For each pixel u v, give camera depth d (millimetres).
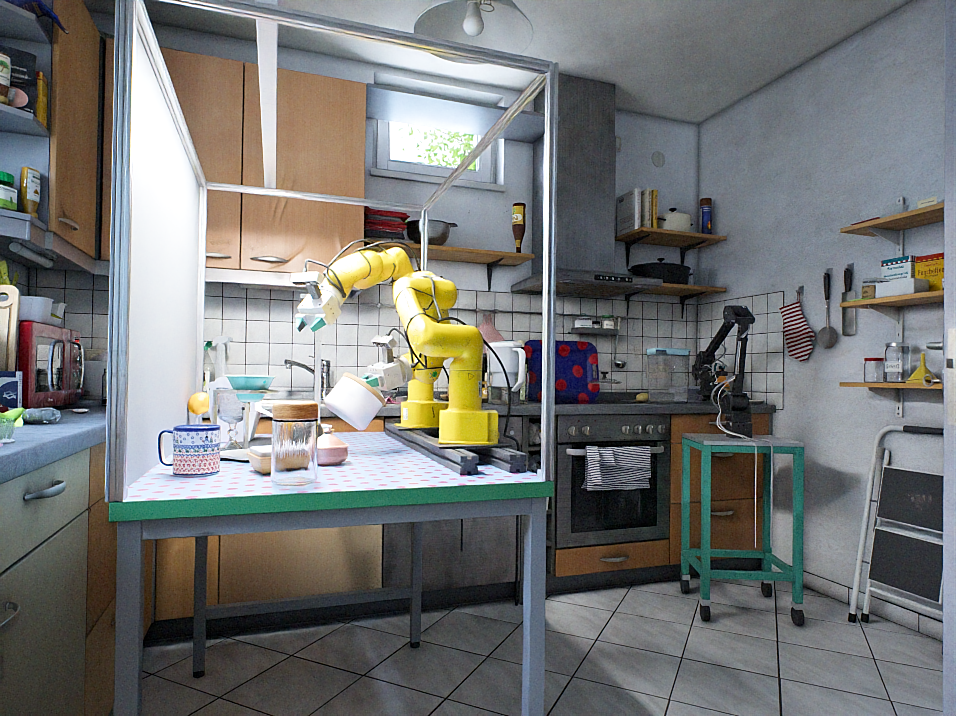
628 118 3454
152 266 1233
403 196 3010
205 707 1754
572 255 3033
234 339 2737
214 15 2581
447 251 2846
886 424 2490
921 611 2344
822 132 2804
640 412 2761
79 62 2041
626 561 2752
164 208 1353
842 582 2667
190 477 1166
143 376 1167
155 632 2171
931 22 2347
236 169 2450
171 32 2667
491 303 3157
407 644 2182
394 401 2701
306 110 2544
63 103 1893
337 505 1048
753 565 3083
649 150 3499
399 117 2940
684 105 3368
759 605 2607
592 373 3316
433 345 1377
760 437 2608
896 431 2450
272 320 2793
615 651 2149
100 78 2291
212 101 2422
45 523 1067
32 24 1726
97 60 2249
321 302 1582
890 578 2319
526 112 2885
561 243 3013
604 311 3384
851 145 2662
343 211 2592
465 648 2156
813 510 2814
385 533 2383
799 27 2610
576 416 2671
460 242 3108
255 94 2477
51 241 1830
